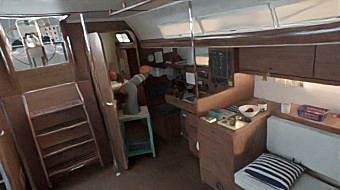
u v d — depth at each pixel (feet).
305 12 4.469
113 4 6.559
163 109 12.436
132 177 9.463
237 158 6.733
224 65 9.293
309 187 5.836
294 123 6.494
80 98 10.079
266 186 6.038
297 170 6.104
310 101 7.253
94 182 9.422
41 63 16.671
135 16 10.034
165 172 9.529
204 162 8.010
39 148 8.796
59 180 9.735
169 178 9.123
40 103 9.634
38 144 8.819
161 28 9.332
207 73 10.293
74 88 10.381
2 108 6.988
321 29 4.366
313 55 6.019
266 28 5.399
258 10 5.200
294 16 4.689
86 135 10.286
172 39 9.095
